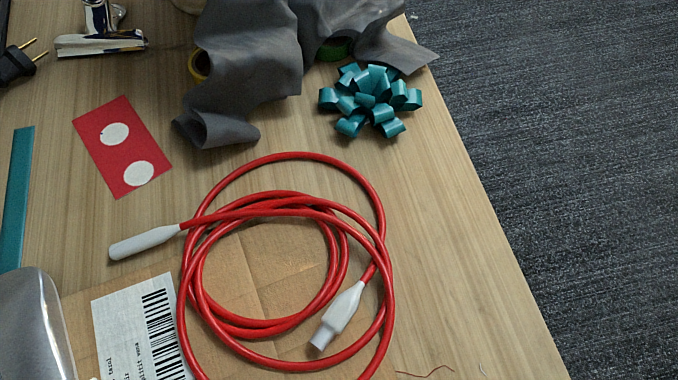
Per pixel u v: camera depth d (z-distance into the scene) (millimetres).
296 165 334
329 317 262
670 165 1370
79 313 278
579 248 1243
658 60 1588
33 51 402
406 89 347
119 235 309
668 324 1135
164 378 258
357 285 273
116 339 270
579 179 1353
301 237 300
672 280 1192
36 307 261
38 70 390
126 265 298
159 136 351
